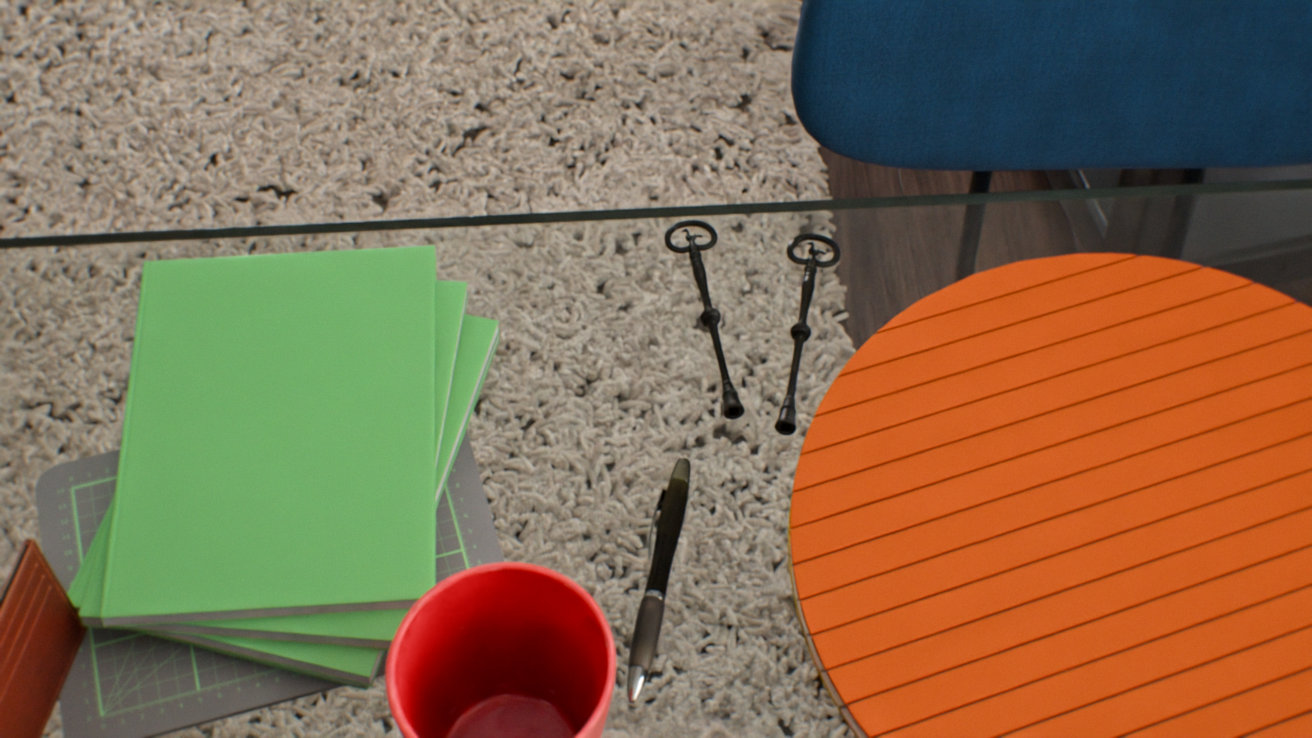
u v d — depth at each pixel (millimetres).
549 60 2331
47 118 2269
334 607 966
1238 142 1417
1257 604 990
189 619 965
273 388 1044
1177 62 1367
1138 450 1046
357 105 2281
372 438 1023
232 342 1063
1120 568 1000
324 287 1087
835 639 975
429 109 2271
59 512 1039
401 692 879
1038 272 1124
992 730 944
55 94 2283
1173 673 964
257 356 1057
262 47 2342
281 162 2231
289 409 1035
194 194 2187
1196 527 1016
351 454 1017
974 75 1358
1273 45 1359
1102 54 1358
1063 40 1347
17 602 919
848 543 1010
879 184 2231
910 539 1011
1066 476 1037
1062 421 1058
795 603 1005
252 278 1091
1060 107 1387
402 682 884
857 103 1358
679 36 2348
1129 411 1062
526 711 961
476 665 948
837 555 1005
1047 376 1077
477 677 954
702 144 2244
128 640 991
